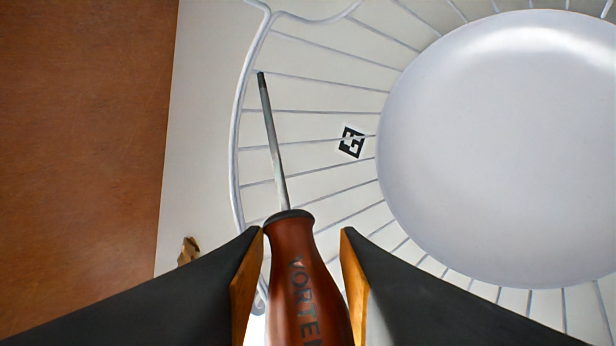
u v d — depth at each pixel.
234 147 0.327
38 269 0.847
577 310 0.449
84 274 0.951
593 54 0.394
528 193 0.459
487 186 0.488
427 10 0.507
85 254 0.930
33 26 0.657
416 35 0.522
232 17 0.752
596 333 0.441
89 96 0.783
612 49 0.377
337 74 0.614
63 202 0.831
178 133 0.942
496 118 0.469
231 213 0.854
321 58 0.630
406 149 0.549
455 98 0.496
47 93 0.718
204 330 0.053
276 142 0.132
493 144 0.475
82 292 0.968
